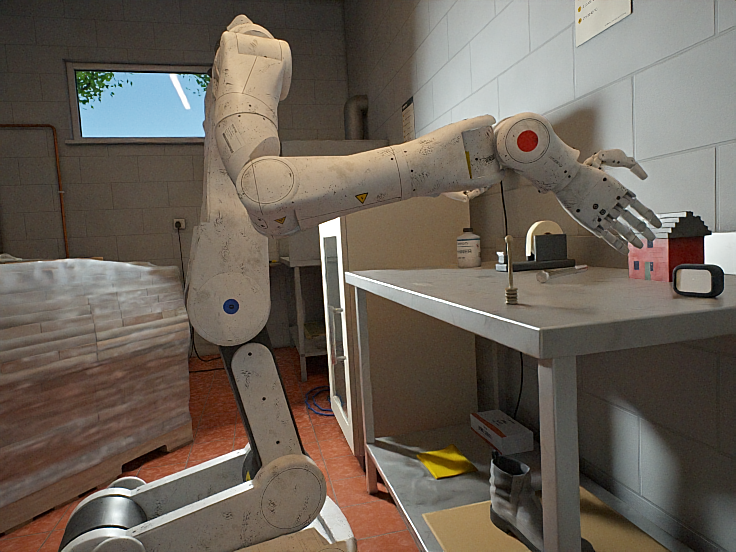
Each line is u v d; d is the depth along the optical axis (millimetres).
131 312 2052
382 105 3404
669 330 606
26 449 1714
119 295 2011
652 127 1159
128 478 1041
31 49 3822
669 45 1096
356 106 3777
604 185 687
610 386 1365
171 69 4146
